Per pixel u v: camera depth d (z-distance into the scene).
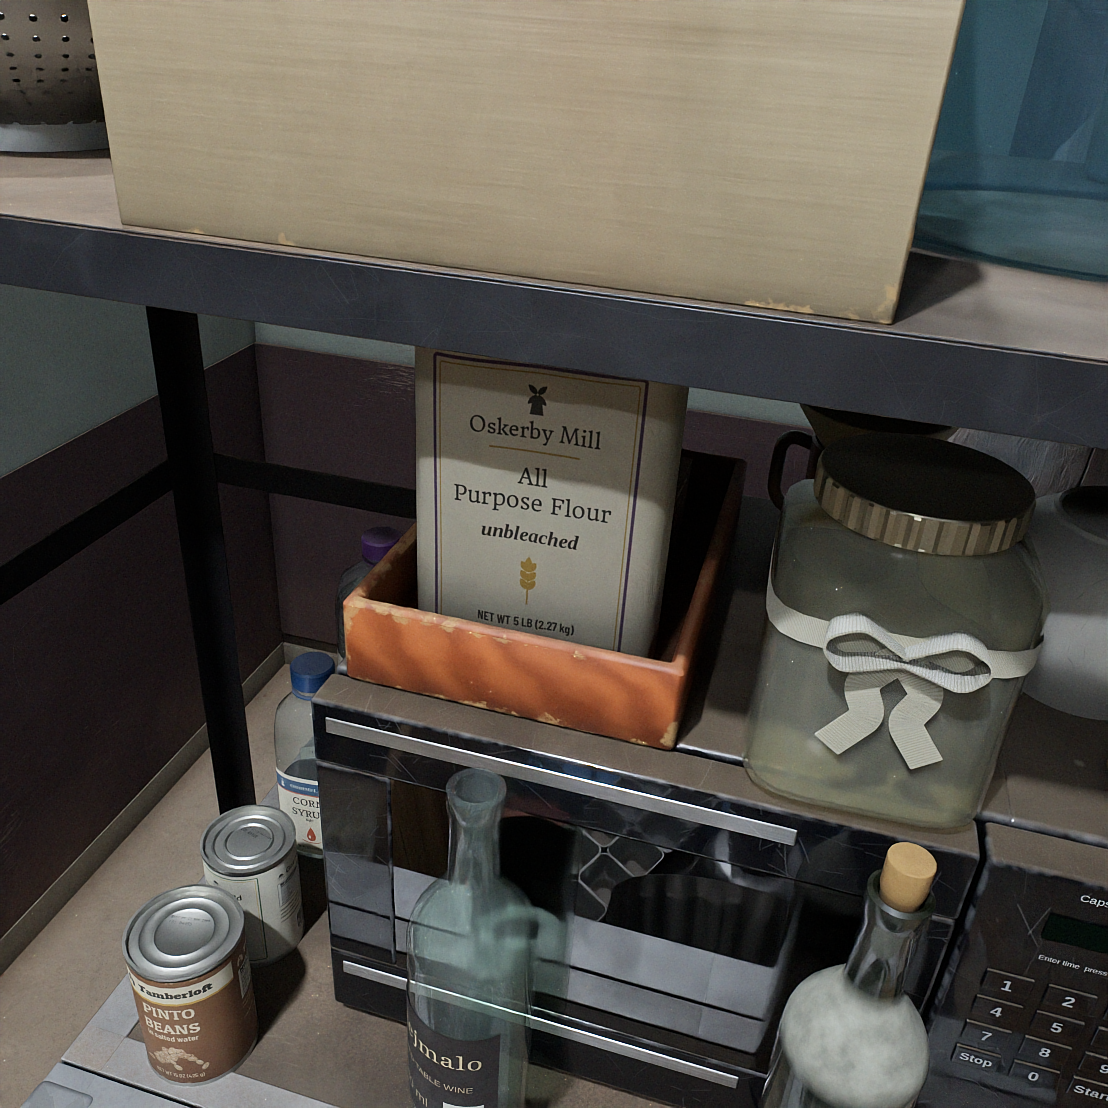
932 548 0.452
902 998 0.493
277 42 0.349
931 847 0.511
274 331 2.474
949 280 0.399
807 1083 0.499
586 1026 0.653
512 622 0.582
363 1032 0.715
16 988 1.989
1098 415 0.326
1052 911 0.508
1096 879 0.496
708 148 0.326
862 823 0.521
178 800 2.460
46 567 0.938
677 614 0.668
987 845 0.515
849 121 0.311
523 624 0.581
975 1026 0.557
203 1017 0.643
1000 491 0.475
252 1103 0.664
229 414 2.439
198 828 2.384
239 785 1.355
